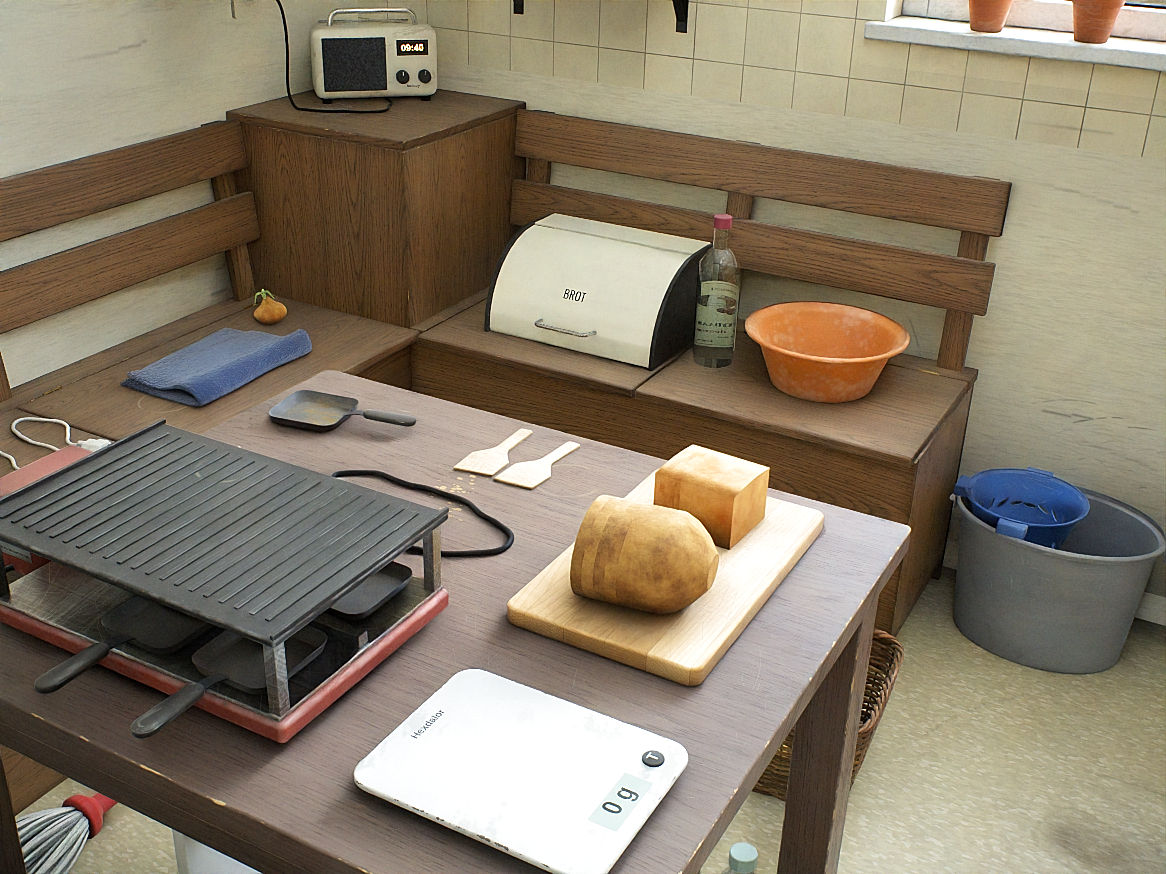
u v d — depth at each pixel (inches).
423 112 106.07
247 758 40.75
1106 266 92.89
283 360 94.92
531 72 109.83
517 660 45.75
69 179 90.72
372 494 47.03
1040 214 93.77
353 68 106.65
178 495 46.58
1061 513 97.03
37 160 90.19
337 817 38.51
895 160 97.46
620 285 98.10
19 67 87.19
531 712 42.05
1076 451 99.07
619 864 37.12
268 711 40.63
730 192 103.50
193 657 42.29
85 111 92.76
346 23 115.19
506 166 110.64
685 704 43.77
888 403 92.89
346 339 100.97
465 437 61.51
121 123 95.85
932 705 91.09
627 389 94.22
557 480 57.88
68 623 44.59
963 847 78.71
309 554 43.05
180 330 101.72
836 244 99.63
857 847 78.46
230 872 58.53
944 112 94.38
